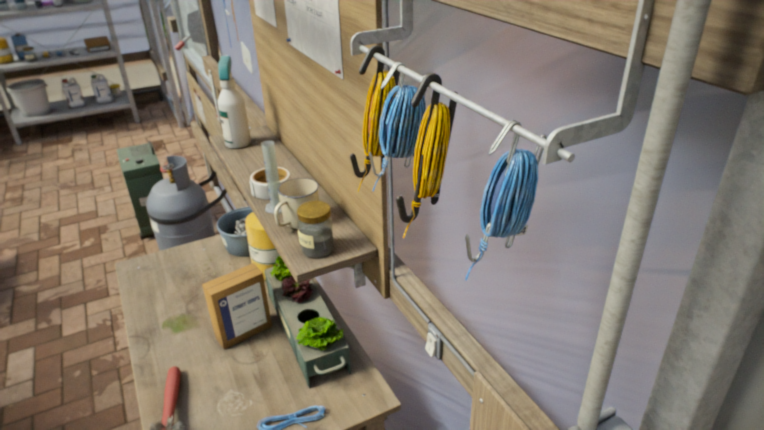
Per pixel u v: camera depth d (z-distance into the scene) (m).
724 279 0.481
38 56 4.493
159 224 2.802
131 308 1.466
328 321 1.210
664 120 0.399
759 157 0.427
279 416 1.143
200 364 1.290
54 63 4.375
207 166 3.710
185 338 1.365
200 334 1.375
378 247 1.080
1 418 2.202
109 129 4.762
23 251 3.200
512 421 0.792
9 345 2.552
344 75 1.006
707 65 0.409
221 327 1.293
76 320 2.683
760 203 0.436
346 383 1.232
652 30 0.442
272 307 1.456
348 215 1.191
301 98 1.273
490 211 0.558
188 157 4.243
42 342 2.559
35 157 4.307
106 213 3.549
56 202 3.689
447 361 0.960
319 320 1.216
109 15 4.397
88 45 4.530
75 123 4.905
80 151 4.383
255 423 1.146
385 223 1.034
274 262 1.508
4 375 2.394
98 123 4.898
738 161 0.443
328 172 1.237
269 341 1.349
